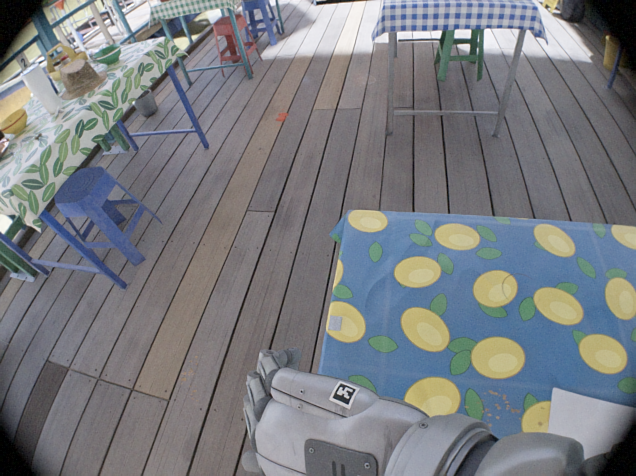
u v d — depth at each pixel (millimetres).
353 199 1685
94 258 1362
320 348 1235
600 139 1690
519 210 1476
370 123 2074
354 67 2594
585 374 396
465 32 2770
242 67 2957
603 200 1430
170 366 1281
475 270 522
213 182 1958
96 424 1165
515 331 452
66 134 1149
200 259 1602
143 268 1625
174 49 1693
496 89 2125
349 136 2024
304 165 1918
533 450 97
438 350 456
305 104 2341
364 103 2231
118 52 1497
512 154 1710
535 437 105
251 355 1260
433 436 123
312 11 3719
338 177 1809
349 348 479
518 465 95
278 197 1783
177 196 1931
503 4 1250
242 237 1646
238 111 2437
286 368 185
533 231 548
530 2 1249
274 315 1350
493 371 425
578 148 1667
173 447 1086
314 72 2645
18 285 1707
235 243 1629
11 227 1642
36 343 1440
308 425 161
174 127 2474
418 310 497
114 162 2311
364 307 515
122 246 1545
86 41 5122
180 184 1998
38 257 1823
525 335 446
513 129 1841
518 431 374
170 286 1529
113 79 1369
